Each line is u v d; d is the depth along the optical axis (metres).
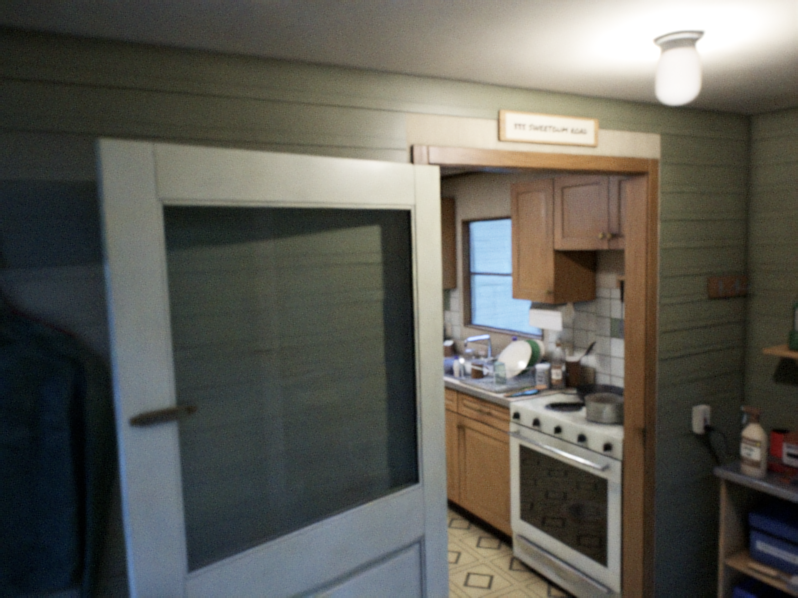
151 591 1.396
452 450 4.007
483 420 3.674
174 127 1.595
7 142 1.426
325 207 1.663
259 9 1.348
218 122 1.651
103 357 1.554
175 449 1.419
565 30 1.547
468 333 4.801
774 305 2.742
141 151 1.329
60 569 1.490
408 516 1.929
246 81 1.679
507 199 4.273
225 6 1.325
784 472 2.408
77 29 1.434
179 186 1.389
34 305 1.476
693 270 2.647
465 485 3.901
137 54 1.544
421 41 1.597
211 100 1.638
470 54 1.722
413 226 1.881
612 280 3.528
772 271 2.738
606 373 3.614
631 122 2.405
